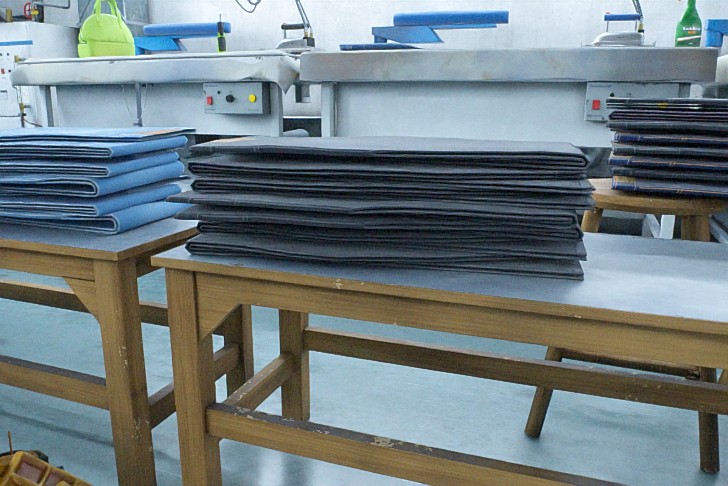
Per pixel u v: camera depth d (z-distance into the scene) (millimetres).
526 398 1367
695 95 2887
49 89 3006
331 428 841
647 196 1078
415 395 1380
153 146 1053
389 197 786
